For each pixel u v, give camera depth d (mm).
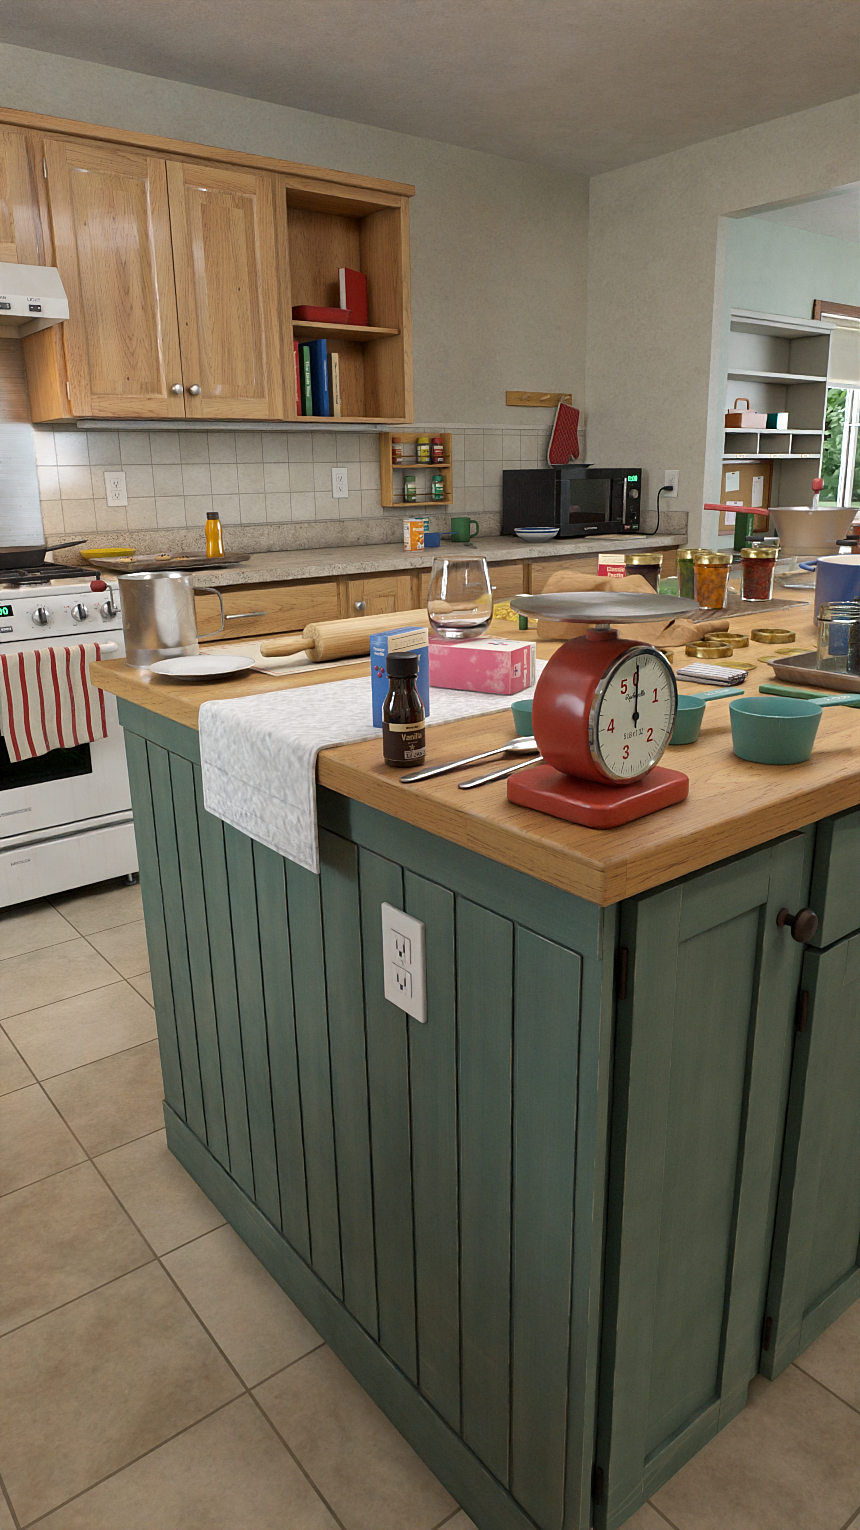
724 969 931
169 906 1563
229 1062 1486
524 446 4378
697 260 3951
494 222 4030
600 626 817
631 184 4126
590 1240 878
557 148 3891
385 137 3645
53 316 2646
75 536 3244
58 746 2635
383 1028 1095
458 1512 1159
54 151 2686
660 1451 1056
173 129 3173
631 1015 842
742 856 900
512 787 849
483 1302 1038
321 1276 1367
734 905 903
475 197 3947
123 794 2845
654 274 4124
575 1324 920
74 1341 1401
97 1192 1699
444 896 952
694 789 887
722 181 3796
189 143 2900
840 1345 1372
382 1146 1150
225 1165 1589
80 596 2670
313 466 3749
